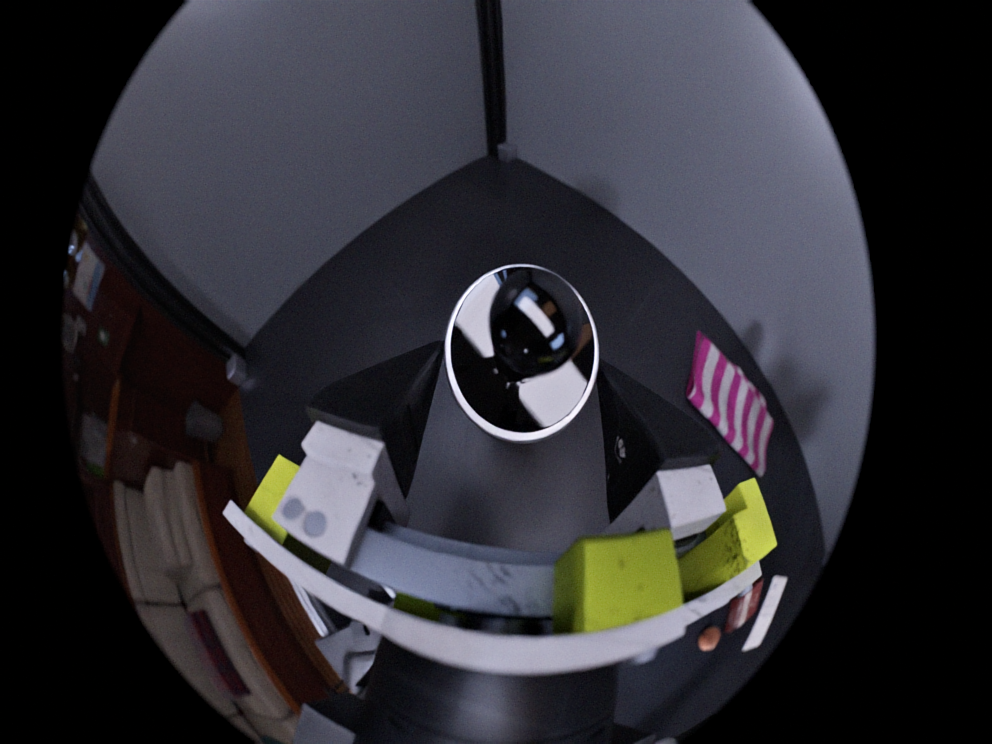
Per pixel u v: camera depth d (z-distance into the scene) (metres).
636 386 0.075
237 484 0.924
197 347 0.842
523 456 0.273
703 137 0.181
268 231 0.329
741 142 0.125
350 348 0.364
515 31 0.287
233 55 0.093
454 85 0.386
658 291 0.344
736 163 0.153
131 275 0.101
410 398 0.070
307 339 0.384
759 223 0.161
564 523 0.233
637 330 0.320
